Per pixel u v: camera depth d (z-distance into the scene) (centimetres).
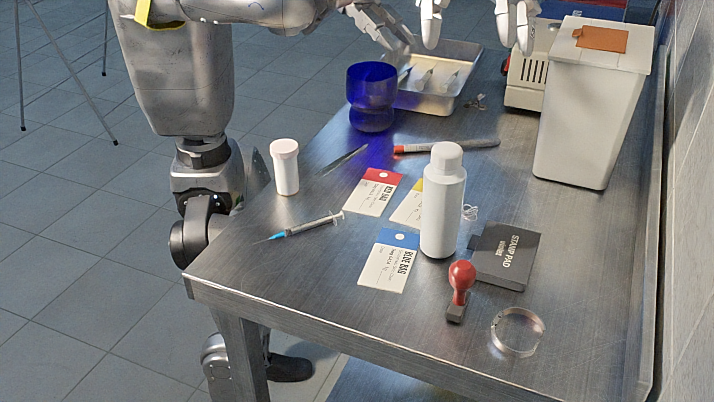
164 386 155.1
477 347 62.2
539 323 64.3
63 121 271.4
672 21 123.3
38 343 167.0
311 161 91.7
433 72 117.6
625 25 84.5
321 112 277.0
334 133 98.6
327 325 65.5
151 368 159.8
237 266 72.6
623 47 76.9
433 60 122.3
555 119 80.8
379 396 129.1
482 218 79.9
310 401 151.1
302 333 68.3
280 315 68.1
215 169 99.6
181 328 171.0
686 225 59.0
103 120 248.2
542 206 82.0
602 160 81.5
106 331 170.3
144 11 69.4
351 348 66.1
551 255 73.8
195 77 84.4
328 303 67.5
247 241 76.4
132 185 229.6
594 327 64.3
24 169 239.2
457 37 351.3
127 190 227.0
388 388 130.7
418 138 97.1
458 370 60.7
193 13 68.5
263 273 71.5
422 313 66.2
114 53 335.5
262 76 309.2
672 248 63.1
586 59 74.7
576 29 81.5
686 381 44.7
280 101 286.0
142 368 159.8
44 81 306.1
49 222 211.3
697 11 89.8
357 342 65.0
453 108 102.2
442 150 65.3
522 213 80.7
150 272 190.0
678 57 98.4
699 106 68.4
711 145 56.9
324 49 337.9
